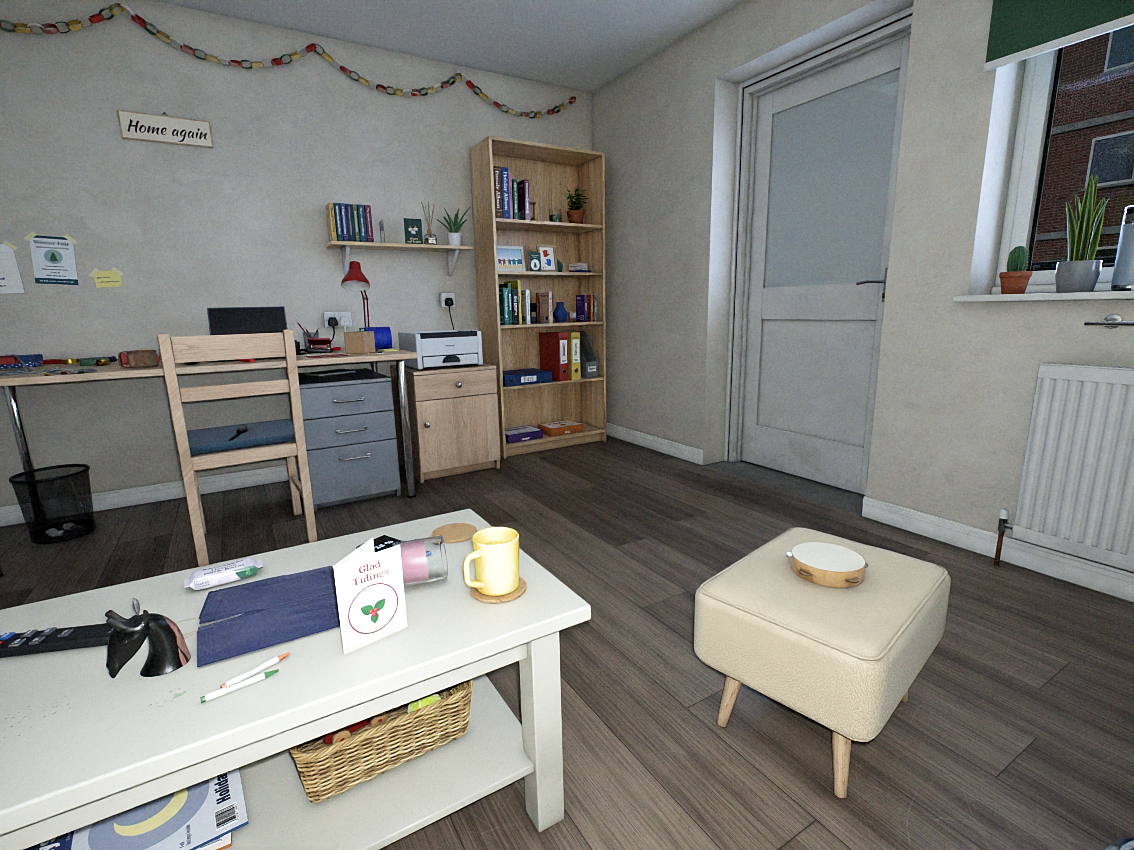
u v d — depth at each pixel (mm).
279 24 2748
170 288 2726
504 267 3380
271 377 3022
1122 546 1646
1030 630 1576
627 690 1368
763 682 1083
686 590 1840
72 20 2381
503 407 3432
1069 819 1005
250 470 3033
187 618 908
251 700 712
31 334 2494
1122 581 1717
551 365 3697
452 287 3459
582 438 3827
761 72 2772
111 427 2698
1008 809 1027
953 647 1507
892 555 1279
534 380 3539
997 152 1929
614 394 3944
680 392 3351
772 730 1230
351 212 2949
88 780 595
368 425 2690
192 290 2774
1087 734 1198
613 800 1065
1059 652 1476
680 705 1313
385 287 3251
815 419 2874
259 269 2907
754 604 1100
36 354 2403
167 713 692
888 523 2332
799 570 1177
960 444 2071
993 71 1844
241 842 849
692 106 2984
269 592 970
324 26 2777
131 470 2768
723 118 2902
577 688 1379
